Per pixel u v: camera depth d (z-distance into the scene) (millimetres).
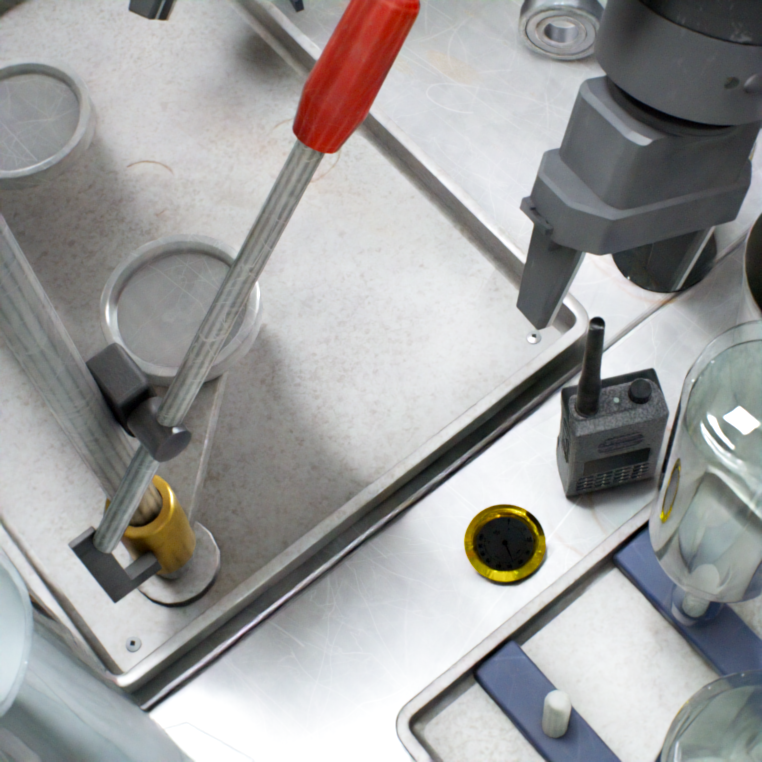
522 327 961
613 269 981
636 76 634
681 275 767
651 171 663
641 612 871
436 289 977
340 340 964
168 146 1043
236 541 906
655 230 693
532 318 730
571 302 935
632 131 649
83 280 997
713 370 943
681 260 759
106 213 1021
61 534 915
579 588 878
